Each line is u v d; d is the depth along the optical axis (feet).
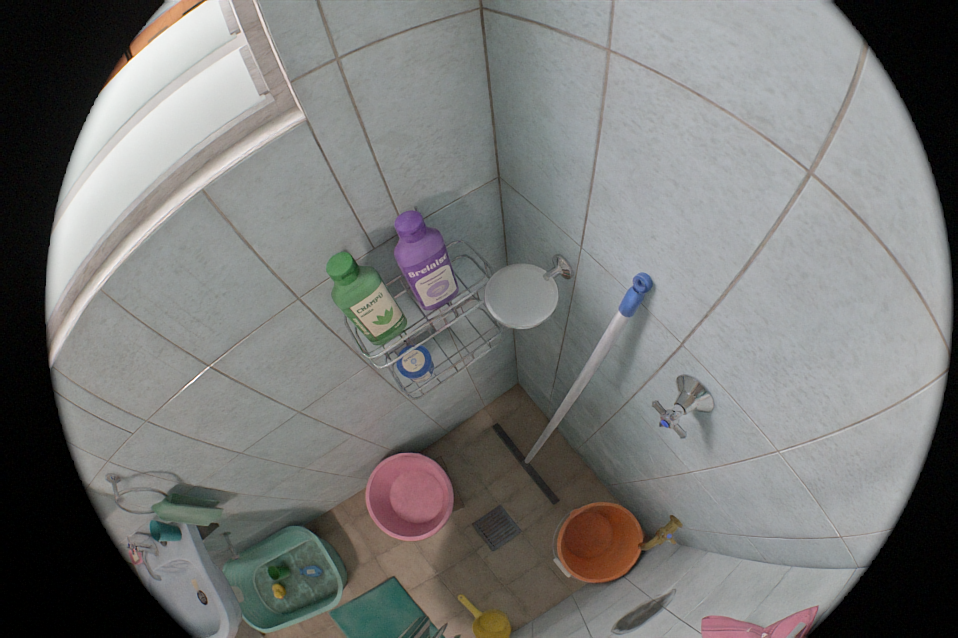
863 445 0.733
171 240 1.038
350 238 1.684
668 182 1.040
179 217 1.011
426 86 1.334
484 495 4.695
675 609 1.964
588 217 1.539
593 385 2.723
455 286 2.062
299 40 0.883
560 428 4.818
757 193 0.779
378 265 1.942
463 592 4.013
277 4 0.731
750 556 1.818
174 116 0.919
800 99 0.520
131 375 1.197
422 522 3.917
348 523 4.540
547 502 4.586
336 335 2.128
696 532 2.527
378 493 3.935
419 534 3.585
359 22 0.961
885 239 0.488
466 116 1.575
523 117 1.470
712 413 1.515
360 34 1.001
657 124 0.933
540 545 4.295
